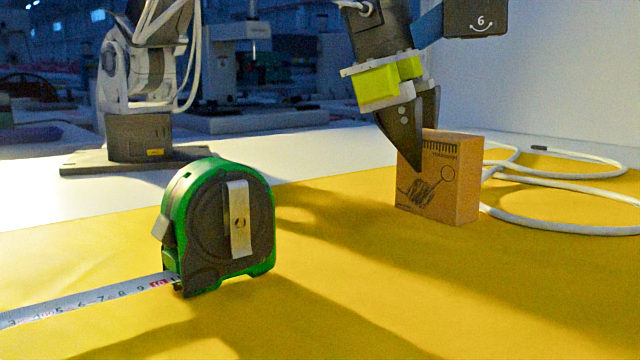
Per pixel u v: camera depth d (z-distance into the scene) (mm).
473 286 288
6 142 1236
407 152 390
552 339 233
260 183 282
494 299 272
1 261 324
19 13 4332
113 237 369
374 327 243
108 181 547
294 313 257
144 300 271
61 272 307
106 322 248
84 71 4467
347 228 389
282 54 2056
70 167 575
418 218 414
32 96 3626
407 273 306
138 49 568
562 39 835
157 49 597
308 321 249
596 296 276
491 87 957
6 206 452
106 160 617
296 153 717
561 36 836
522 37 892
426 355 220
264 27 1690
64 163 598
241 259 284
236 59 1990
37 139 1273
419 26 390
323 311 259
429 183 406
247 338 234
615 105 783
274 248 300
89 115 1951
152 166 600
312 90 2778
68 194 493
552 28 846
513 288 285
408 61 378
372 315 255
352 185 526
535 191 501
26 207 449
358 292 280
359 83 346
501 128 952
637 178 557
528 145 786
